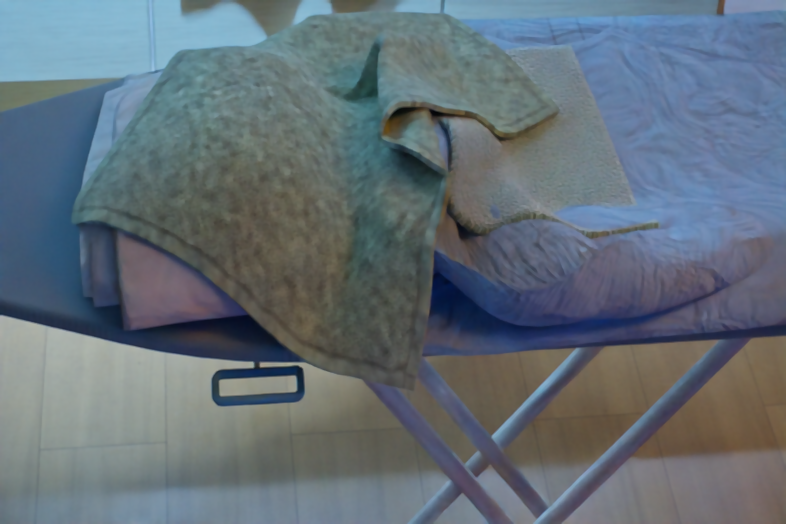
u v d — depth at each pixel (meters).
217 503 2.217
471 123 1.302
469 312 1.218
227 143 1.223
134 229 1.187
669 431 2.361
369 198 1.234
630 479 2.293
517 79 1.415
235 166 1.210
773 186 1.346
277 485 2.246
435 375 1.532
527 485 1.639
